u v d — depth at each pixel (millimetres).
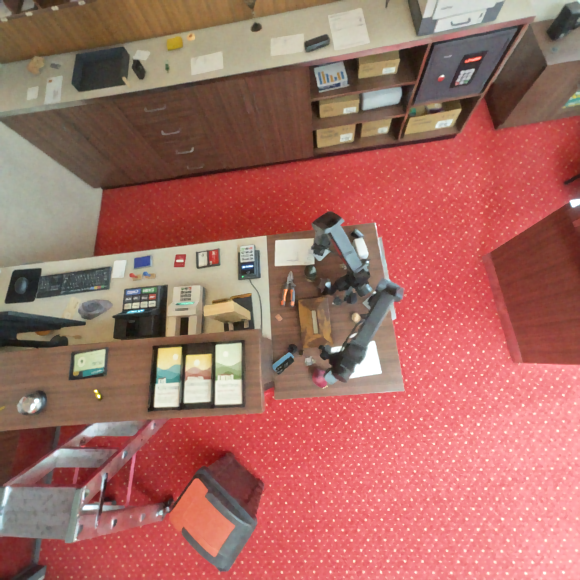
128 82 1686
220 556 1349
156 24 1744
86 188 2481
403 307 2035
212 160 2325
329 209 2325
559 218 1402
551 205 2113
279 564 1704
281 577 1686
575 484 1646
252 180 2496
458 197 2219
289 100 1843
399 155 2388
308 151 2310
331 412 1900
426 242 2149
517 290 1739
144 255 1537
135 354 1052
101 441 2028
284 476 1827
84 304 1378
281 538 1738
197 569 1748
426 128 2267
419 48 1720
